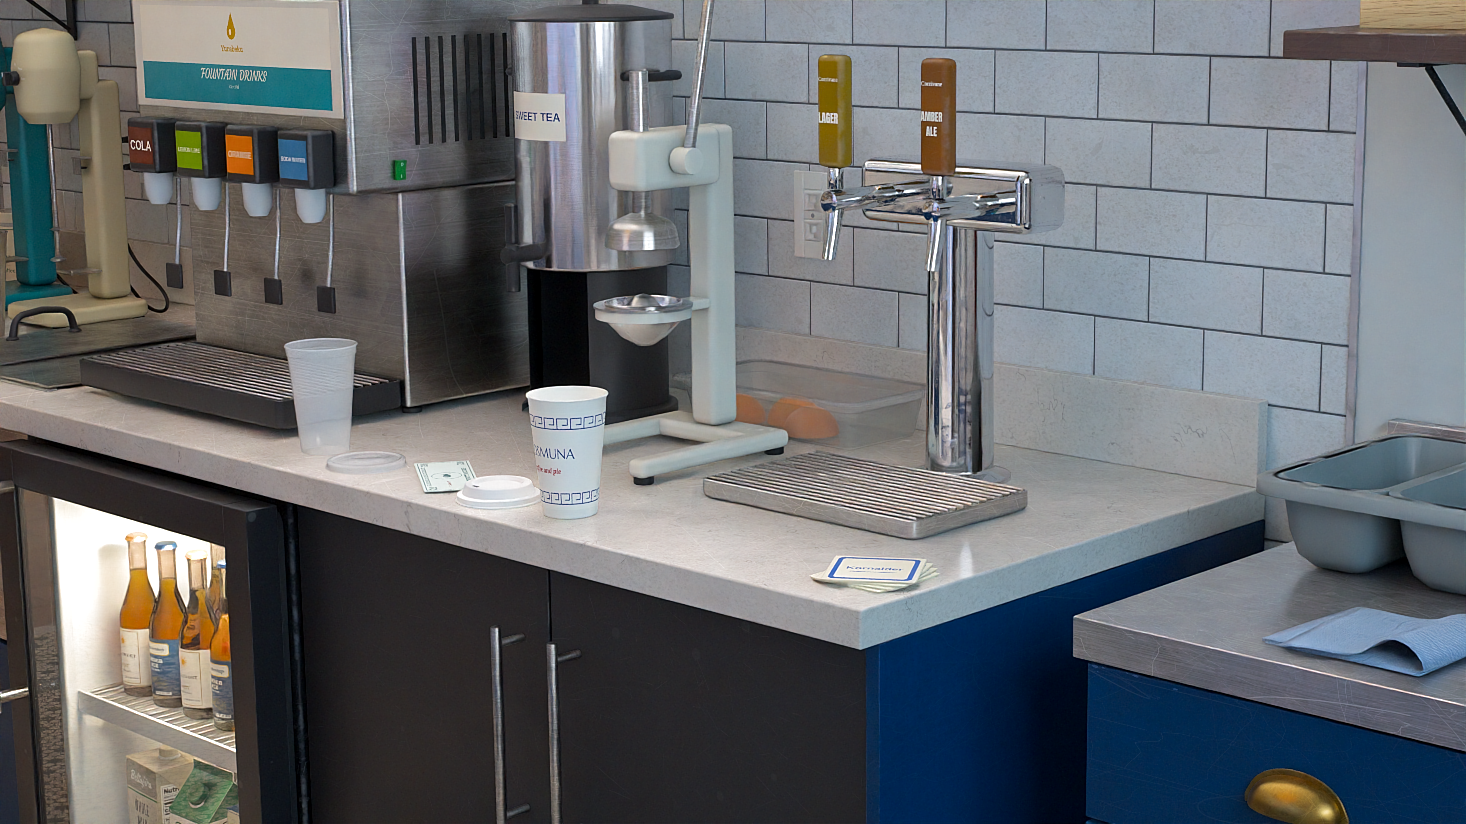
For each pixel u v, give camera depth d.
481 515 2.697
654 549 2.539
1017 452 2.983
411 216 3.213
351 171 3.139
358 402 3.195
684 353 3.407
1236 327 2.793
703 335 2.996
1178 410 2.837
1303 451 2.754
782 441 2.984
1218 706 2.180
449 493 2.806
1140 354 2.892
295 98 3.191
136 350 3.500
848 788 2.399
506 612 2.738
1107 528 2.601
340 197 3.285
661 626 2.558
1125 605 2.306
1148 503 2.711
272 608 3.003
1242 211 2.765
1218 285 2.802
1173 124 2.814
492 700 2.779
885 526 2.578
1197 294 2.824
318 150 3.135
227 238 3.376
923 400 3.110
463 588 2.787
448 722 2.843
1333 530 2.375
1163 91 2.816
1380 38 2.315
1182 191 2.820
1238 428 2.782
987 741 2.471
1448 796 2.030
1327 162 2.680
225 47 3.286
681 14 3.349
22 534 3.364
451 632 2.814
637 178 2.859
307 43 3.156
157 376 3.299
